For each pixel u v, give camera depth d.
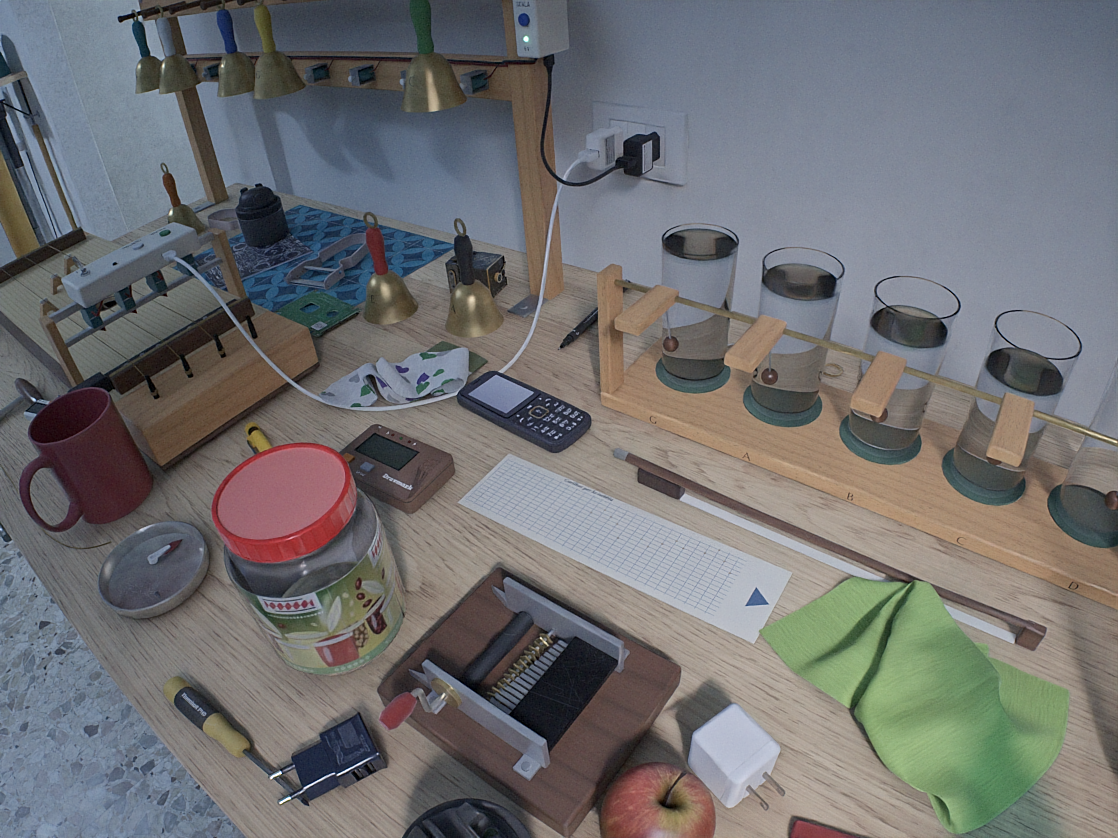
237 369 0.664
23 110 1.956
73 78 1.845
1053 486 0.517
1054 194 0.521
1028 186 0.532
